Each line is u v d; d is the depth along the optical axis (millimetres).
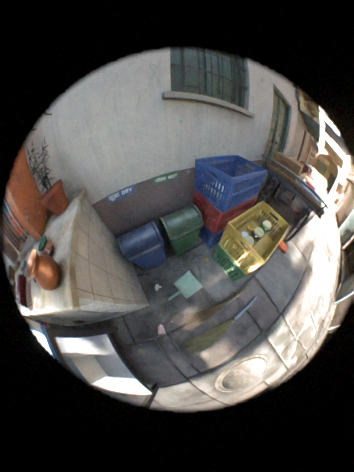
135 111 336
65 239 255
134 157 560
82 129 242
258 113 553
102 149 410
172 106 393
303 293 726
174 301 905
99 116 247
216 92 393
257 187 830
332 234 1195
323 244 1088
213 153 813
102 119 273
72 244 263
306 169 1557
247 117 588
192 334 707
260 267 1059
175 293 907
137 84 182
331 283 552
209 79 267
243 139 800
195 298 919
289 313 641
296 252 1105
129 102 271
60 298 135
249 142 857
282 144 1160
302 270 923
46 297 111
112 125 337
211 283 1000
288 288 836
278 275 963
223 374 354
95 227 568
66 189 406
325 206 360
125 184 660
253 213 945
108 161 484
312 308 521
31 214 175
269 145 1122
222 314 809
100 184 552
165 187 857
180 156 713
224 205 721
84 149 338
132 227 969
